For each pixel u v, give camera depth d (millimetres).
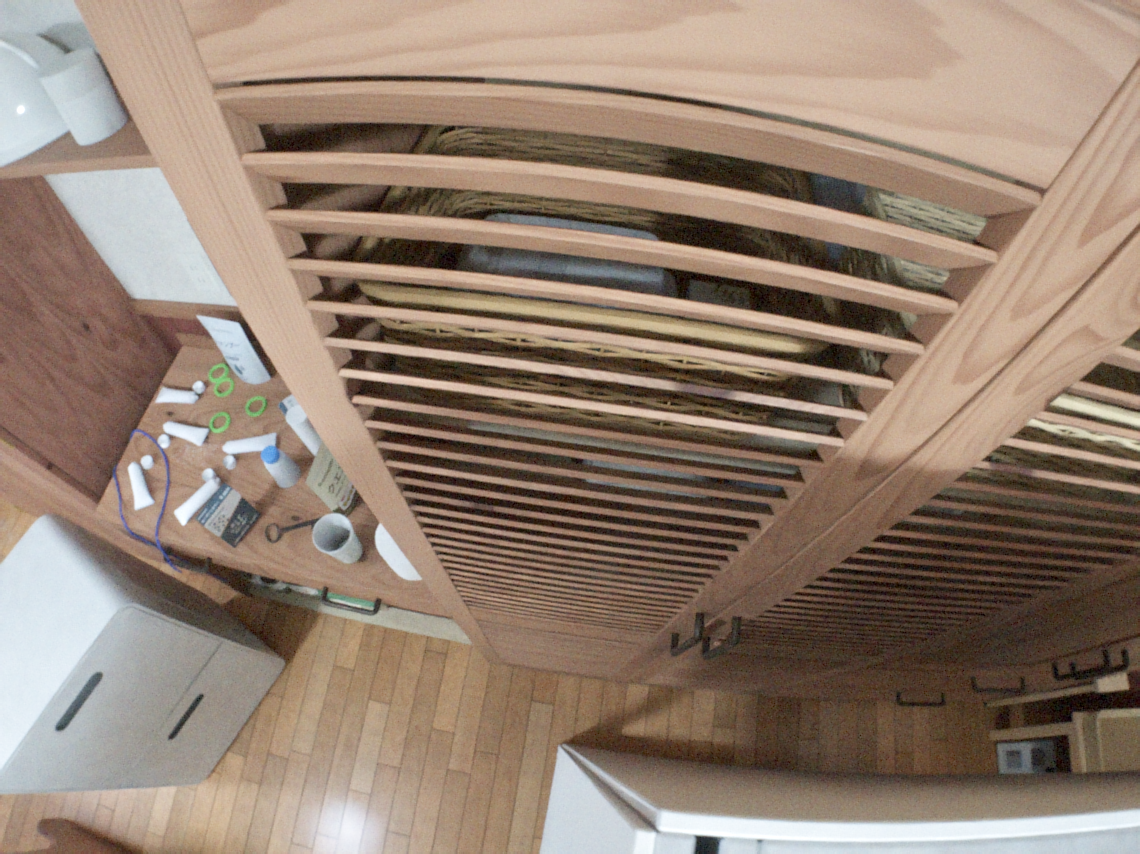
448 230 231
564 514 506
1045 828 122
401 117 197
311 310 294
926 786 352
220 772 1487
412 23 153
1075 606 564
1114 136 134
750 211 204
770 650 929
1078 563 449
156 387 1357
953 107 146
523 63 162
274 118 200
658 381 306
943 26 125
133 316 1226
